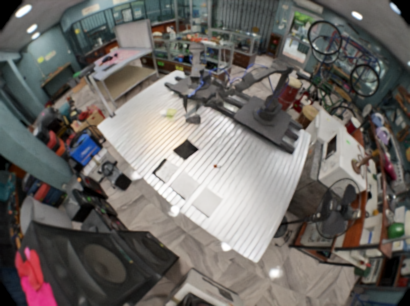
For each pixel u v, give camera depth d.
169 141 0.907
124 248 0.701
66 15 1.032
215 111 1.067
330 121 1.181
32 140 0.877
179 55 2.631
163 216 1.494
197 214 0.691
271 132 0.905
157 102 1.111
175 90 1.173
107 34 2.410
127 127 0.970
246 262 1.244
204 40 1.854
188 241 1.367
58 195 1.326
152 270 0.649
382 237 0.282
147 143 0.898
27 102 1.222
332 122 1.176
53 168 1.116
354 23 1.186
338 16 1.412
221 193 0.748
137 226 1.413
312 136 1.240
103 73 1.815
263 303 0.954
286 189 0.756
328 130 1.106
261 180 0.786
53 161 1.217
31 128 1.327
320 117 1.202
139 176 1.725
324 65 2.803
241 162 0.841
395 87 1.172
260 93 2.647
